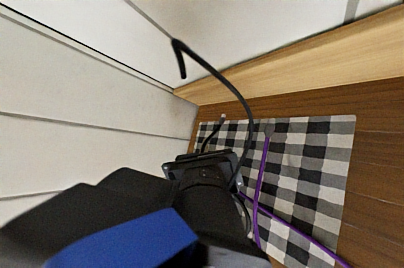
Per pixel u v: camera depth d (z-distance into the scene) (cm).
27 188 16.4
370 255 11.4
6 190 15.2
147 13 11.5
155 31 13.4
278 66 13.5
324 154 14.9
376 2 8.2
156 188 7.8
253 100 22.9
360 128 13.4
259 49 13.6
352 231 12.4
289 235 15.6
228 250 6.1
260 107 21.7
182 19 11.5
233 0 9.4
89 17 13.0
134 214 5.6
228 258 6.3
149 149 27.4
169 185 8.6
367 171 12.5
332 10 9.1
